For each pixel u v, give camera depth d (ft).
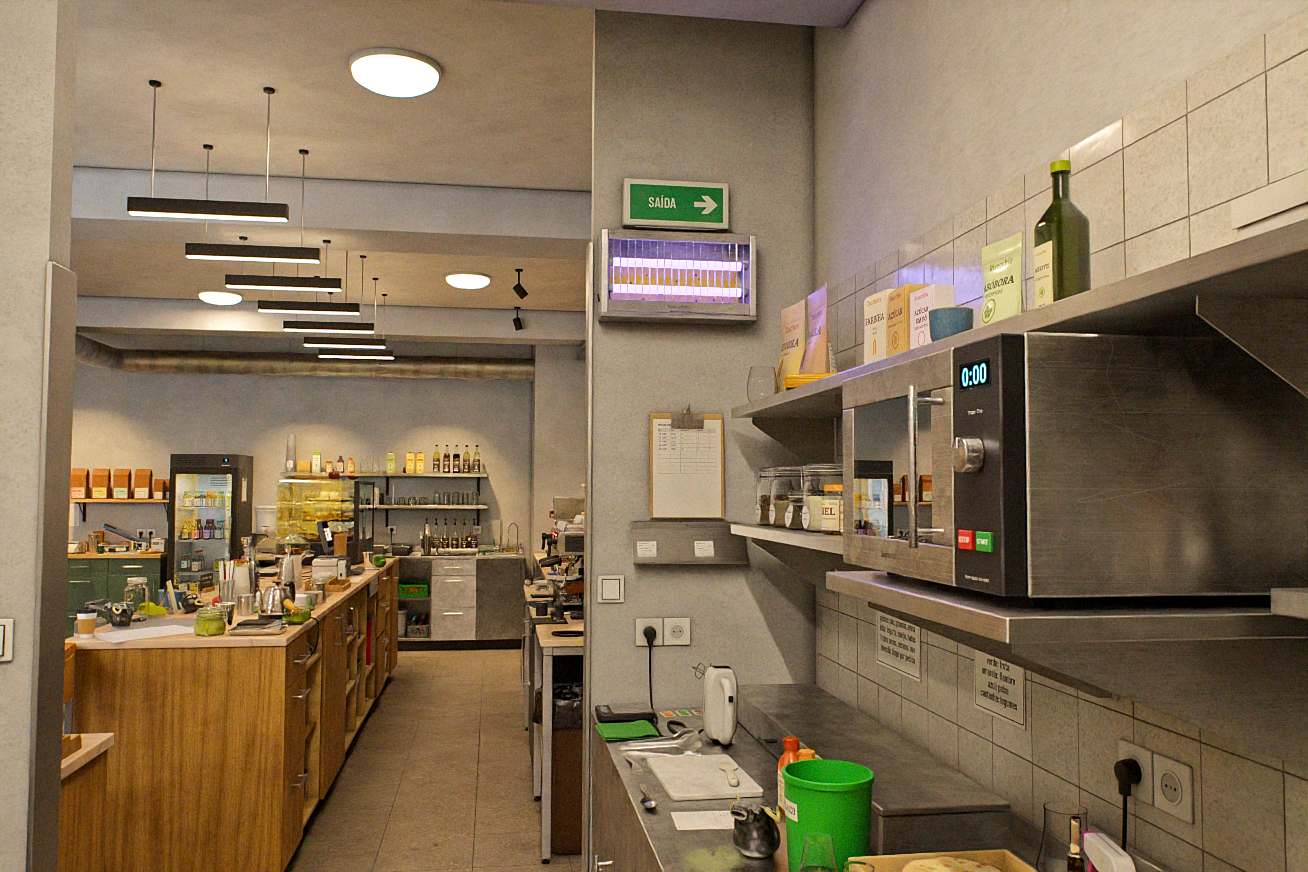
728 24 10.365
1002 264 5.471
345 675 17.486
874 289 8.697
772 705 8.568
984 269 5.654
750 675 10.078
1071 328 4.254
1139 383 3.724
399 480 33.411
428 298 27.908
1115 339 3.718
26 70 6.638
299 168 16.555
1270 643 3.840
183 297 27.943
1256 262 3.037
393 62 12.043
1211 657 3.800
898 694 8.079
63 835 7.178
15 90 6.622
